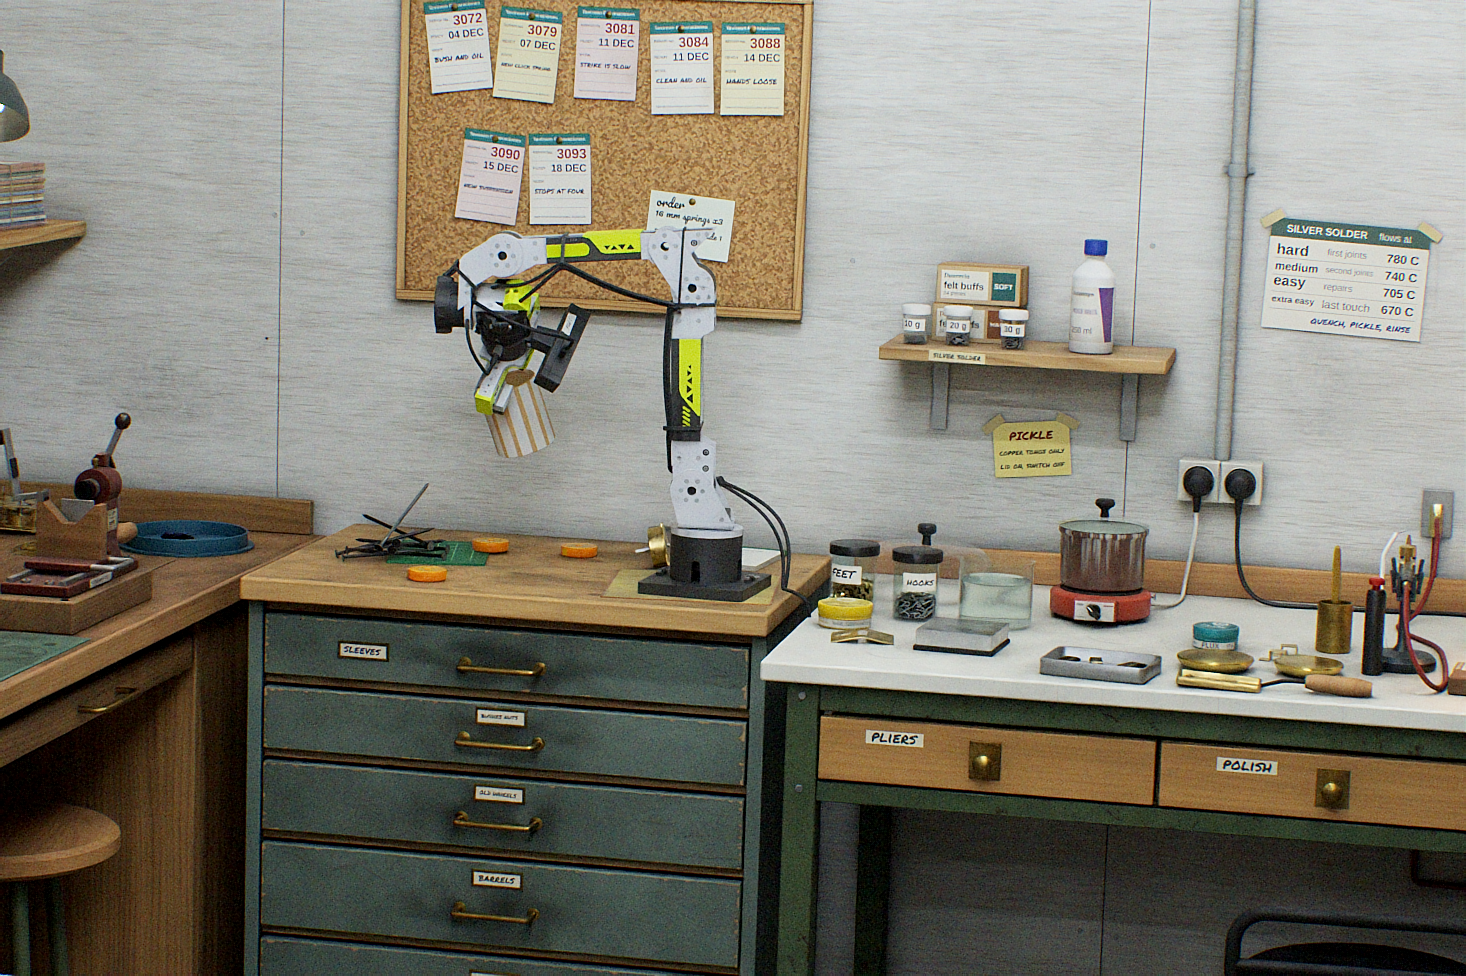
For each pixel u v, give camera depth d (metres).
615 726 4.400
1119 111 4.627
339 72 4.842
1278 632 4.419
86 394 4.986
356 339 4.891
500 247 4.381
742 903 4.498
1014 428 4.712
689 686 4.373
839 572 4.436
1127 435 4.679
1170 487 4.682
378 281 4.872
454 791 4.457
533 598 4.375
